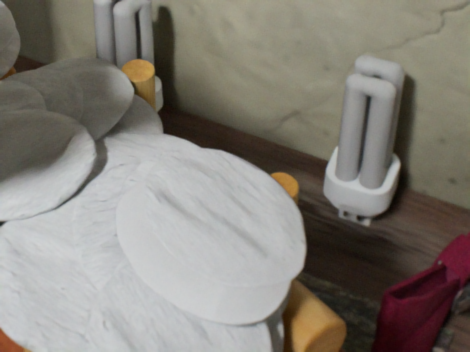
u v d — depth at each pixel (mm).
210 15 626
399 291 501
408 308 495
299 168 639
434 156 605
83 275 351
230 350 330
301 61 612
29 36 714
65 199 367
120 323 326
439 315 529
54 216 364
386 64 548
